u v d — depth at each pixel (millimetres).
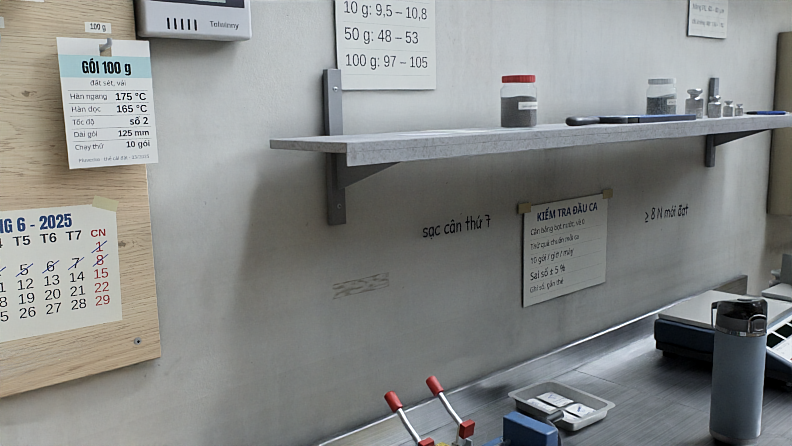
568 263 1524
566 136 1141
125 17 842
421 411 1253
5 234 782
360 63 1097
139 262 886
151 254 895
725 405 1183
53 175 808
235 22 921
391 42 1133
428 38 1184
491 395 1377
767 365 1440
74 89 795
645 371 1537
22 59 774
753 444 1184
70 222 826
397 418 1215
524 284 1431
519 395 1383
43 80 790
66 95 790
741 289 2099
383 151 891
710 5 1811
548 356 1488
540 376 1478
